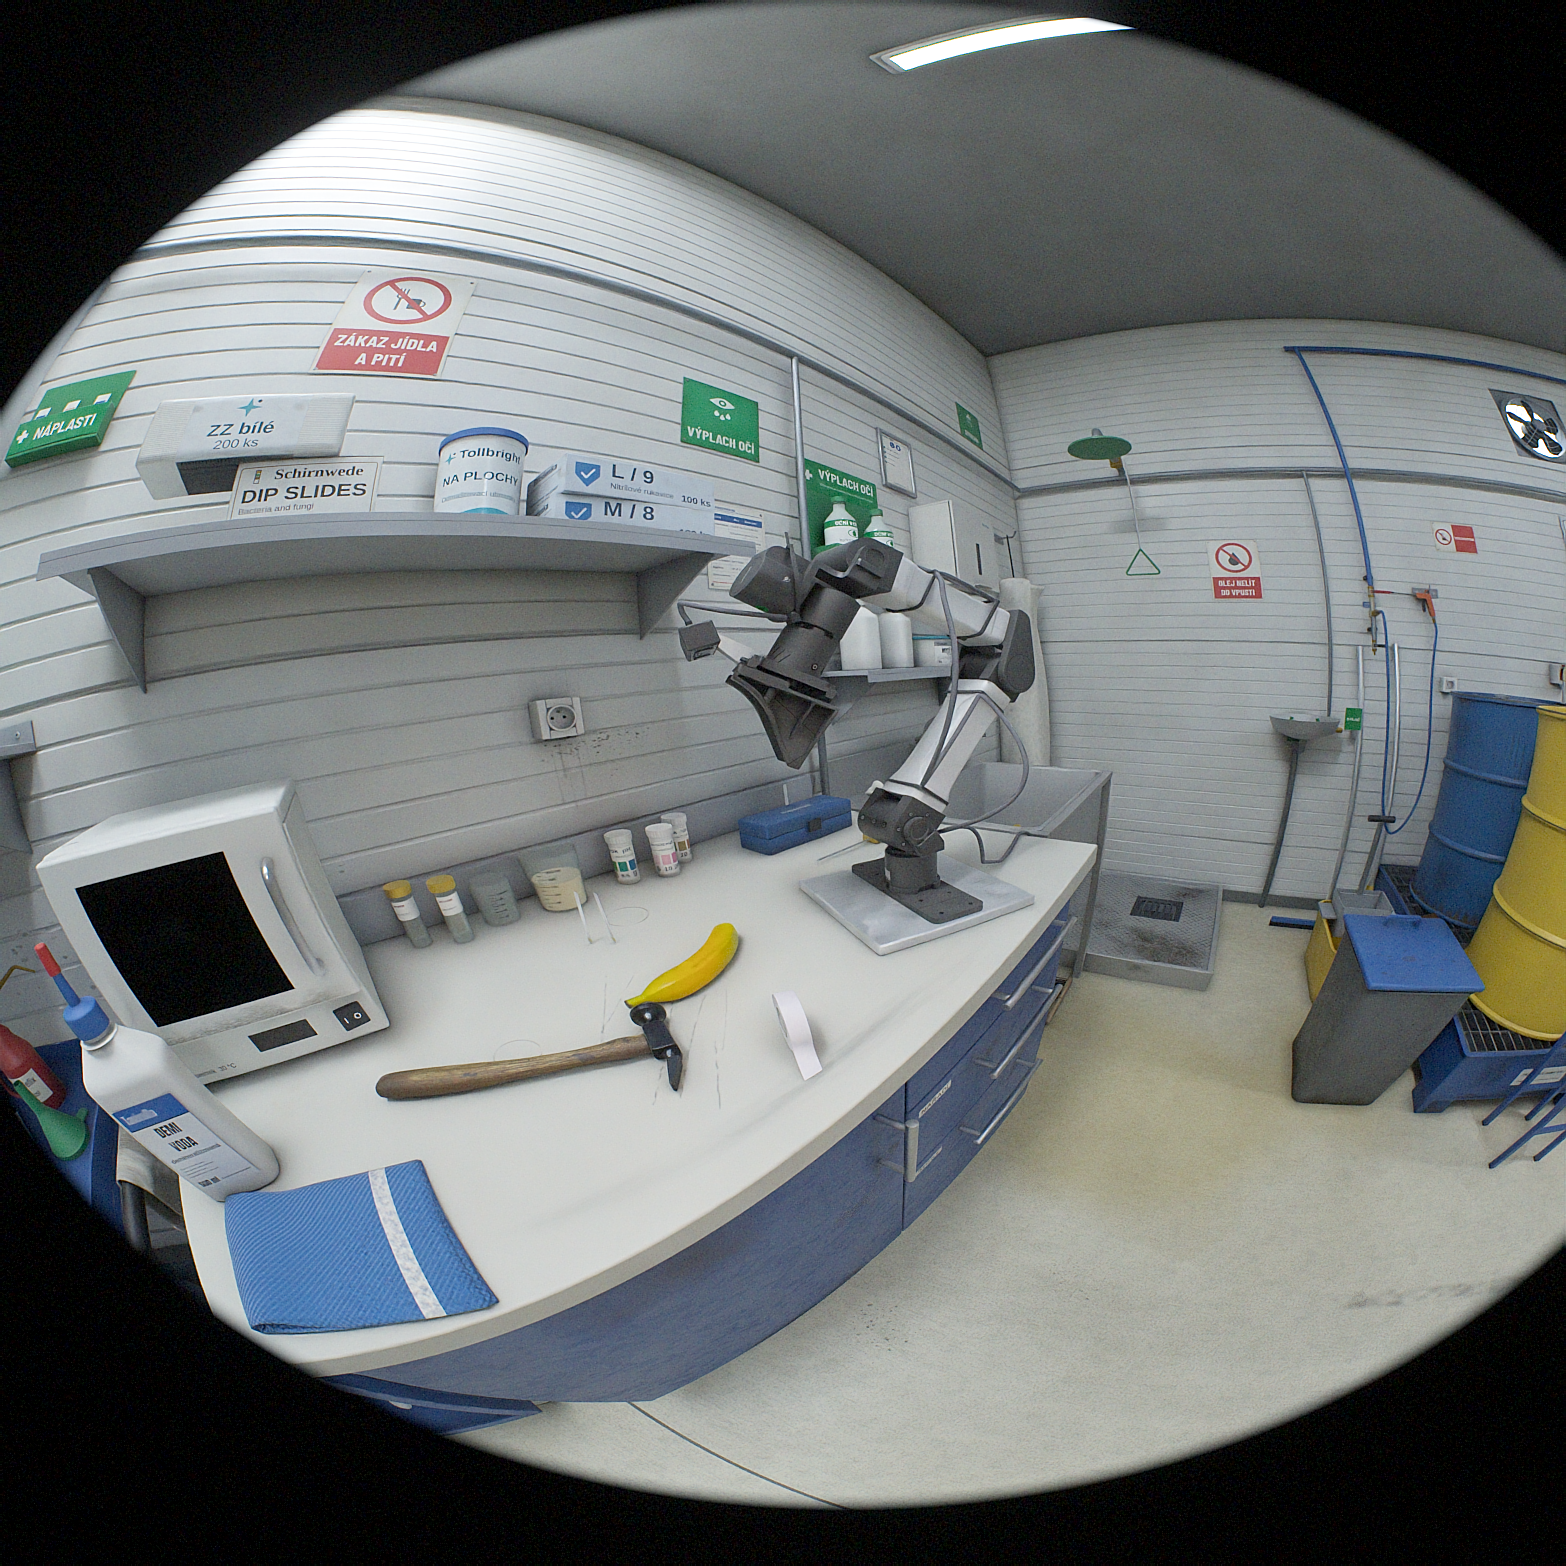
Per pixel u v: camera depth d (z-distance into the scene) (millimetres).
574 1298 96
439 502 447
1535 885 458
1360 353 818
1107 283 1073
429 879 489
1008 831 932
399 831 528
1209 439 1451
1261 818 1737
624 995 427
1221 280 838
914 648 1318
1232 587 1618
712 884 709
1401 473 971
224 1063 152
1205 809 1885
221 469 196
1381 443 991
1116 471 1741
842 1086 308
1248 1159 583
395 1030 310
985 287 1236
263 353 183
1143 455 1646
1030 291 1227
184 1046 124
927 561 1386
